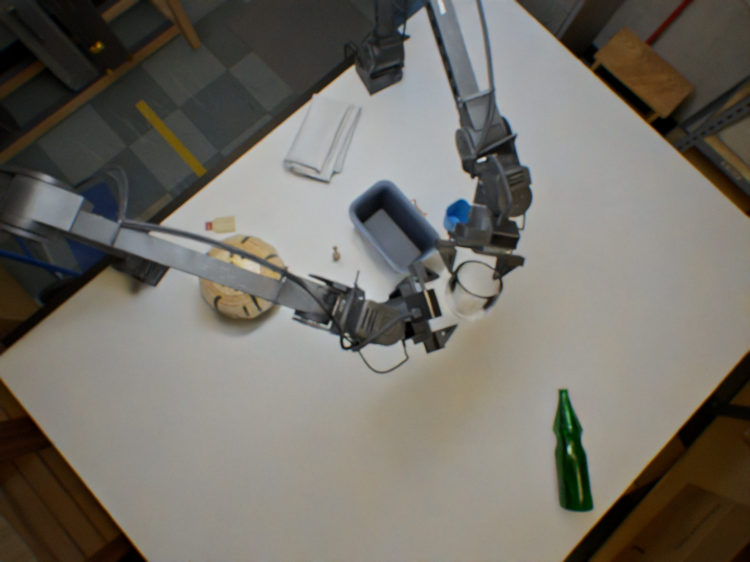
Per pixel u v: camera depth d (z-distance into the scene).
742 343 1.138
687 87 1.798
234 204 1.154
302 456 1.057
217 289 0.960
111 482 1.033
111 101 2.153
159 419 1.060
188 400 1.069
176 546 1.016
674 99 1.787
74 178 2.083
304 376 1.088
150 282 1.076
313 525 1.033
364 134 1.199
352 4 2.278
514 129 1.216
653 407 1.103
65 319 1.091
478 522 1.045
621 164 1.209
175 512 1.027
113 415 1.058
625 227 1.179
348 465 1.057
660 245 1.174
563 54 1.259
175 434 1.056
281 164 1.177
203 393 1.073
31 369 1.069
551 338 1.123
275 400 1.076
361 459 1.060
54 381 1.066
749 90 1.646
